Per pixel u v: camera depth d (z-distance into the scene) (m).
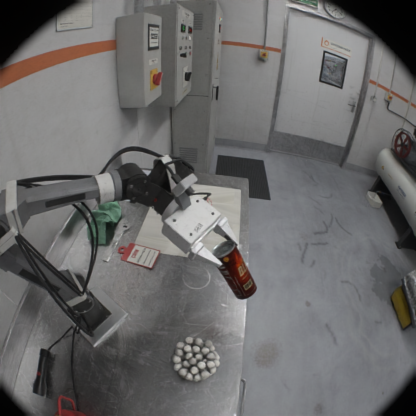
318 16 1.598
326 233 2.070
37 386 0.368
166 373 0.497
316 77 2.270
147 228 0.839
